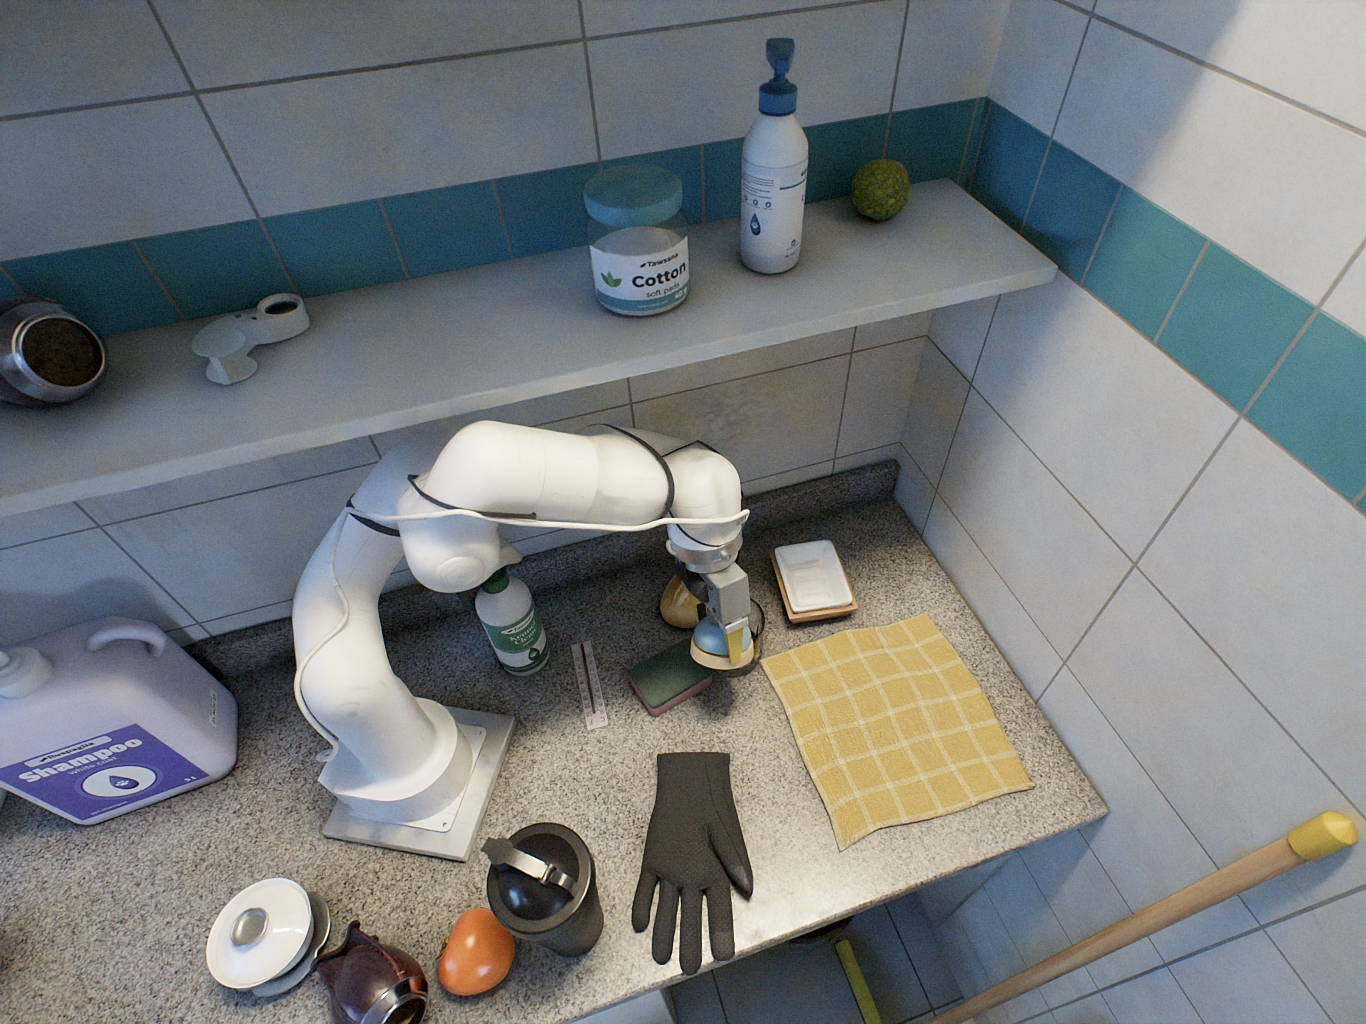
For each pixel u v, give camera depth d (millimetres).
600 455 636
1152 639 737
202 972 784
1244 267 549
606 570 1106
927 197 788
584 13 598
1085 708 869
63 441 570
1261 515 588
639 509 658
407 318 667
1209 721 694
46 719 744
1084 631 835
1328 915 624
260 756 940
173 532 841
